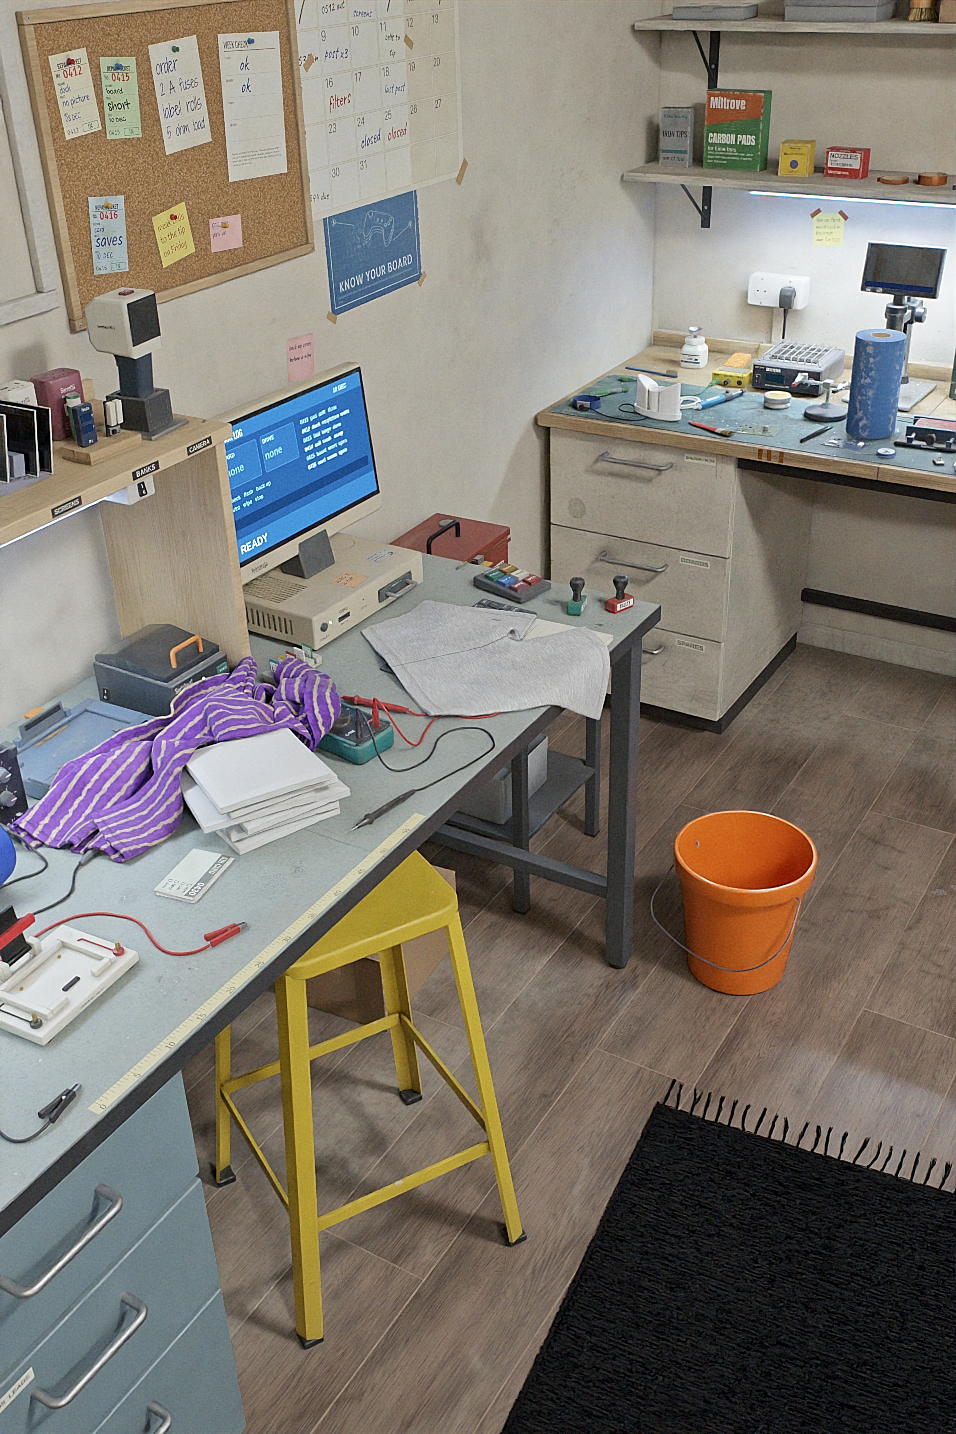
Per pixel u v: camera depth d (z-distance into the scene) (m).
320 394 2.302
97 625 2.219
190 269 2.195
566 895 2.954
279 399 2.226
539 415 3.259
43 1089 1.434
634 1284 2.117
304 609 2.242
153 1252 1.556
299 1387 1.994
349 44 2.402
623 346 3.614
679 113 3.316
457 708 2.063
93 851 1.780
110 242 2.040
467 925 2.879
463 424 3.027
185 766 1.834
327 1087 2.498
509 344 3.113
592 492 3.303
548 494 3.451
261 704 1.948
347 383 2.354
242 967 1.589
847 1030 2.580
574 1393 1.969
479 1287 2.128
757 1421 1.924
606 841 3.118
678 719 3.541
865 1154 2.327
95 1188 1.437
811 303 3.479
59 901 1.700
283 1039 1.846
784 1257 2.153
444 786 1.900
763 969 2.630
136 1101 1.439
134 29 1.985
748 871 2.761
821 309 3.473
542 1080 2.496
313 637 2.231
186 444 1.870
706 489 3.143
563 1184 2.293
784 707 3.602
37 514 1.676
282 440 2.245
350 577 2.342
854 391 3.003
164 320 2.184
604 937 2.832
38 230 1.916
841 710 3.580
